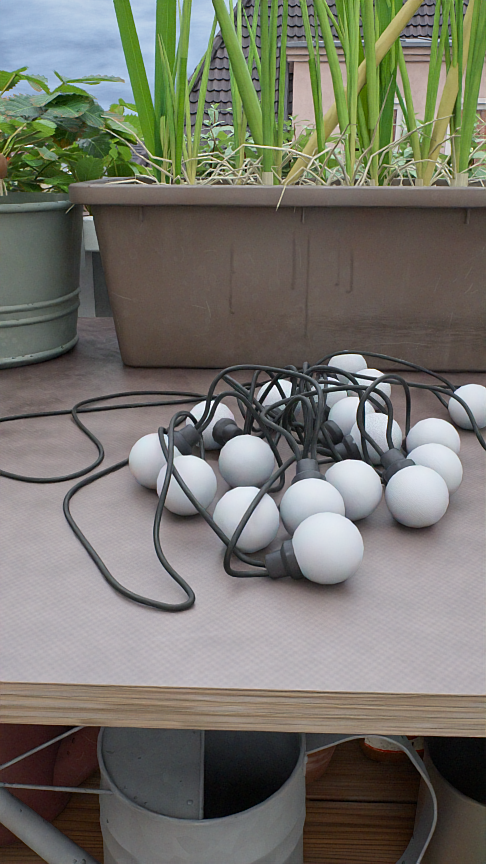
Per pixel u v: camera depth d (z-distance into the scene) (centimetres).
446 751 63.4
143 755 46.1
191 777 44.5
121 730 48.1
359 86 60.4
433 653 27.5
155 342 61.9
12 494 40.0
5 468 43.3
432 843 57.3
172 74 63.8
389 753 73.7
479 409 47.7
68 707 26.3
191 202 54.8
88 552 34.3
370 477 35.9
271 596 31.0
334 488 34.5
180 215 56.8
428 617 29.6
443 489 35.3
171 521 37.2
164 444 37.6
